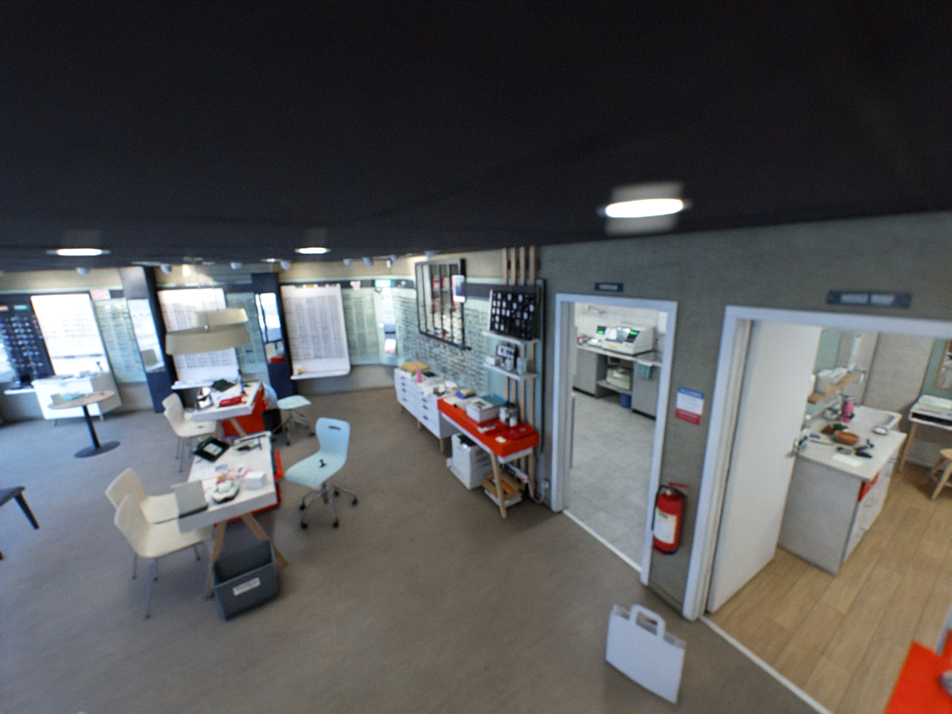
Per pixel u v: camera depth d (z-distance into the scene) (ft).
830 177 2.239
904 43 0.800
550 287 9.866
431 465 13.989
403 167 1.753
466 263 13.616
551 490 11.198
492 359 11.543
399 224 4.081
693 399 6.896
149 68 0.832
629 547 9.665
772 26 0.750
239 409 14.069
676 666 6.064
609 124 1.279
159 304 19.402
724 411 6.450
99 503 12.182
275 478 9.499
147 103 1.002
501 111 1.144
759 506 7.882
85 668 6.996
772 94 1.048
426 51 0.809
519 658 7.012
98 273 18.716
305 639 7.493
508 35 0.761
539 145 1.488
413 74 0.905
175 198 2.269
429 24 0.718
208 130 1.211
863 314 4.741
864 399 13.903
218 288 19.726
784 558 9.114
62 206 2.372
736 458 6.852
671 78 0.962
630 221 4.504
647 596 8.226
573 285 9.129
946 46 0.830
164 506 9.674
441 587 8.640
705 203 3.188
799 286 5.276
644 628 6.583
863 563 8.860
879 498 9.535
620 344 18.208
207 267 18.052
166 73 0.856
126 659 7.156
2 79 0.845
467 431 12.140
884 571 8.607
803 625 7.424
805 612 7.697
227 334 9.472
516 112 1.155
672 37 0.782
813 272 5.116
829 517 8.483
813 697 6.185
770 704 6.117
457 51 0.813
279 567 9.355
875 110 1.184
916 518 10.287
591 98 1.070
